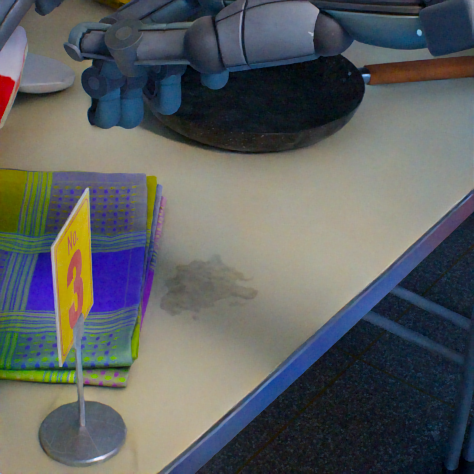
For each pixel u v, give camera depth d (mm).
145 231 823
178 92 583
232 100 1049
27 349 705
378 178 957
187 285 801
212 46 471
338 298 802
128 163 944
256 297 795
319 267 834
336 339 794
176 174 935
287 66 1117
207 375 717
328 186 938
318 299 799
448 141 1026
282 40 463
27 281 765
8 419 664
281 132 943
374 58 1175
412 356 1829
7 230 817
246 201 907
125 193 868
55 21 1194
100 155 952
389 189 942
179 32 480
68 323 593
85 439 645
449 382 1777
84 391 693
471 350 1410
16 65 904
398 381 1771
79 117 1008
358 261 845
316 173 956
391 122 1050
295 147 970
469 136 1038
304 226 882
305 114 1037
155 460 646
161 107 582
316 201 916
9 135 969
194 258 831
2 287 757
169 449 655
